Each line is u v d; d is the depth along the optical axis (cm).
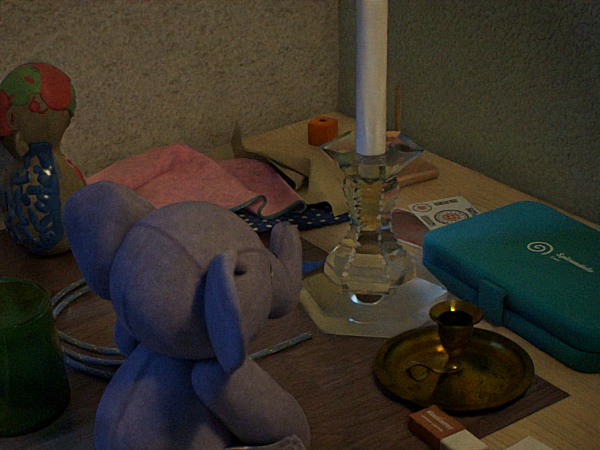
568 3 103.2
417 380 83.2
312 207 112.3
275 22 127.7
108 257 74.2
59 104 98.9
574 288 89.0
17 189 103.2
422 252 103.7
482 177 116.4
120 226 73.2
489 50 113.3
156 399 71.5
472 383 84.8
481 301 92.3
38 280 103.8
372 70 85.2
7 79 99.2
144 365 72.5
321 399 85.1
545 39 106.8
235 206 109.9
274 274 73.4
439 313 84.7
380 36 84.0
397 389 83.8
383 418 82.5
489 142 117.5
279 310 76.1
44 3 112.5
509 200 111.5
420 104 124.7
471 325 82.3
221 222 69.2
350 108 135.5
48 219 103.4
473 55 115.4
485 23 112.6
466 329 83.2
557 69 106.7
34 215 103.3
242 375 69.7
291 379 87.6
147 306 68.2
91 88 119.0
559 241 95.6
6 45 112.2
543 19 106.2
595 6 100.8
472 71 116.3
